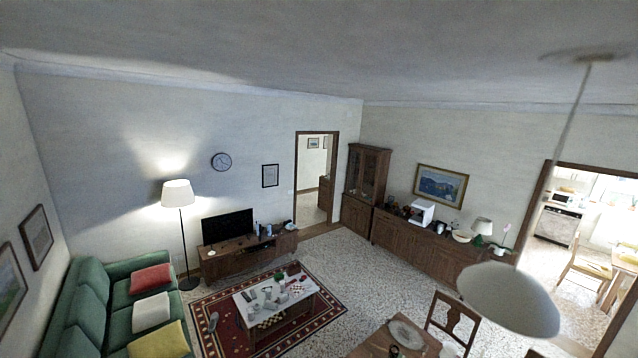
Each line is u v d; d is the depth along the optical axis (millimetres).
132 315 2304
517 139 2914
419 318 3005
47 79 2132
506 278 1026
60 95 2207
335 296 3262
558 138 2628
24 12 762
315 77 1840
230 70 1782
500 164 3088
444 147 3627
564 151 2604
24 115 2072
